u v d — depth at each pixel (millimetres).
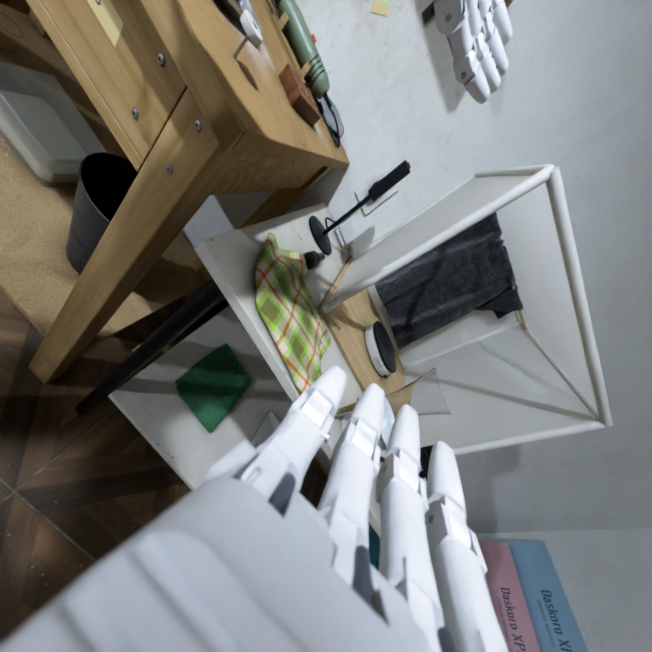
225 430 800
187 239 1017
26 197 612
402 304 781
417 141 671
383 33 603
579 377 484
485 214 364
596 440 875
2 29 684
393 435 105
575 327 424
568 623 887
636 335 712
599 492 958
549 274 446
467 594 61
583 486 967
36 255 593
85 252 593
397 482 80
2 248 549
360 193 756
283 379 356
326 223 726
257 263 366
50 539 573
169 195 307
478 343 799
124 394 604
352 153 725
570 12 512
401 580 53
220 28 260
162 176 299
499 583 1032
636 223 615
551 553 1059
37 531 562
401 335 776
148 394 647
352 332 606
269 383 1039
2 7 701
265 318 340
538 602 957
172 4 202
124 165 602
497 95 591
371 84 649
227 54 254
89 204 505
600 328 730
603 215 626
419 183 709
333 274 649
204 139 267
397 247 542
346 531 52
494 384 647
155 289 814
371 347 646
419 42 592
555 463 961
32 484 577
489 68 195
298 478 57
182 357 757
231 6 284
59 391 662
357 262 715
